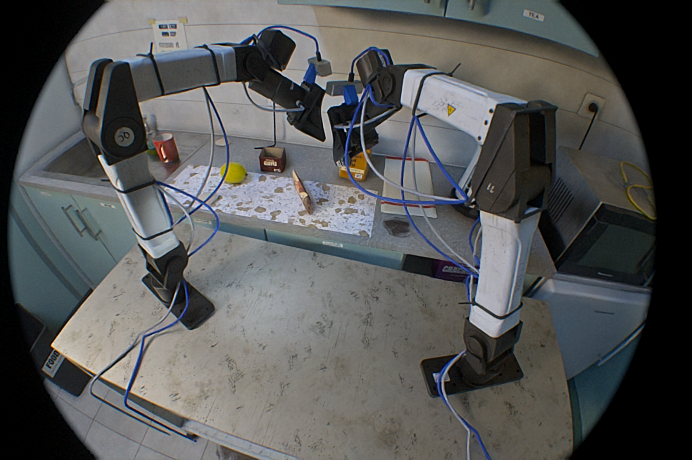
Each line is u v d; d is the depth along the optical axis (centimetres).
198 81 42.0
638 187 73.2
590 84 80.5
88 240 121.3
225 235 75.1
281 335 55.8
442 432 44.1
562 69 80.6
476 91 33.9
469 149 107.9
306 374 50.7
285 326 57.3
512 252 34.9
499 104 28.4
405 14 81.8
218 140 120.1
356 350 54.3
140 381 47.5
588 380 116.9
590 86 80.9
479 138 33.3
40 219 118.3
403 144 112.5
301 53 96.3
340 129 60.3
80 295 148.5
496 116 29.2
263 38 50.8
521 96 90.2
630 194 69.4
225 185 97.7
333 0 60.2
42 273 122.5
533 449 41.1
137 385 46.9
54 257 129.3
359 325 58.1
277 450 41.7
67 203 104.6
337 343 55.1
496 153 30.5
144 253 52.0
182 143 119.2
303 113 59.6
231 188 96.6
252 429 43.6
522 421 44.7
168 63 36.9
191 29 95.9
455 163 113.3
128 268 65.6
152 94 36.9
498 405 47.0
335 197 95.2
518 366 51.2
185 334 54.8
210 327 56.3
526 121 28.4
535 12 52.1
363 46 91.0
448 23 80.9
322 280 65.8
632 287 78.6
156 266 50.1
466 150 108.5
